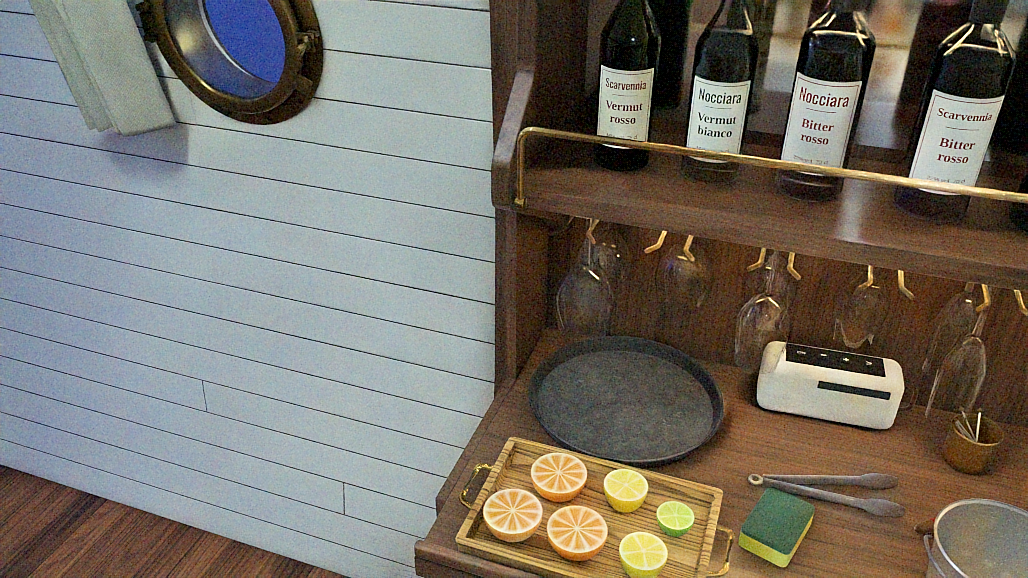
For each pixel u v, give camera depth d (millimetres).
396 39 1420
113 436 2245
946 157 932
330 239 1712
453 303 1682
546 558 1035
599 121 1075
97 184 1869
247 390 2007
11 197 1991
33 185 1944
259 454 2081
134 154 1786
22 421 2355
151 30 1551
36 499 2347
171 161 1759
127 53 1538
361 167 1596
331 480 2029
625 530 1073
